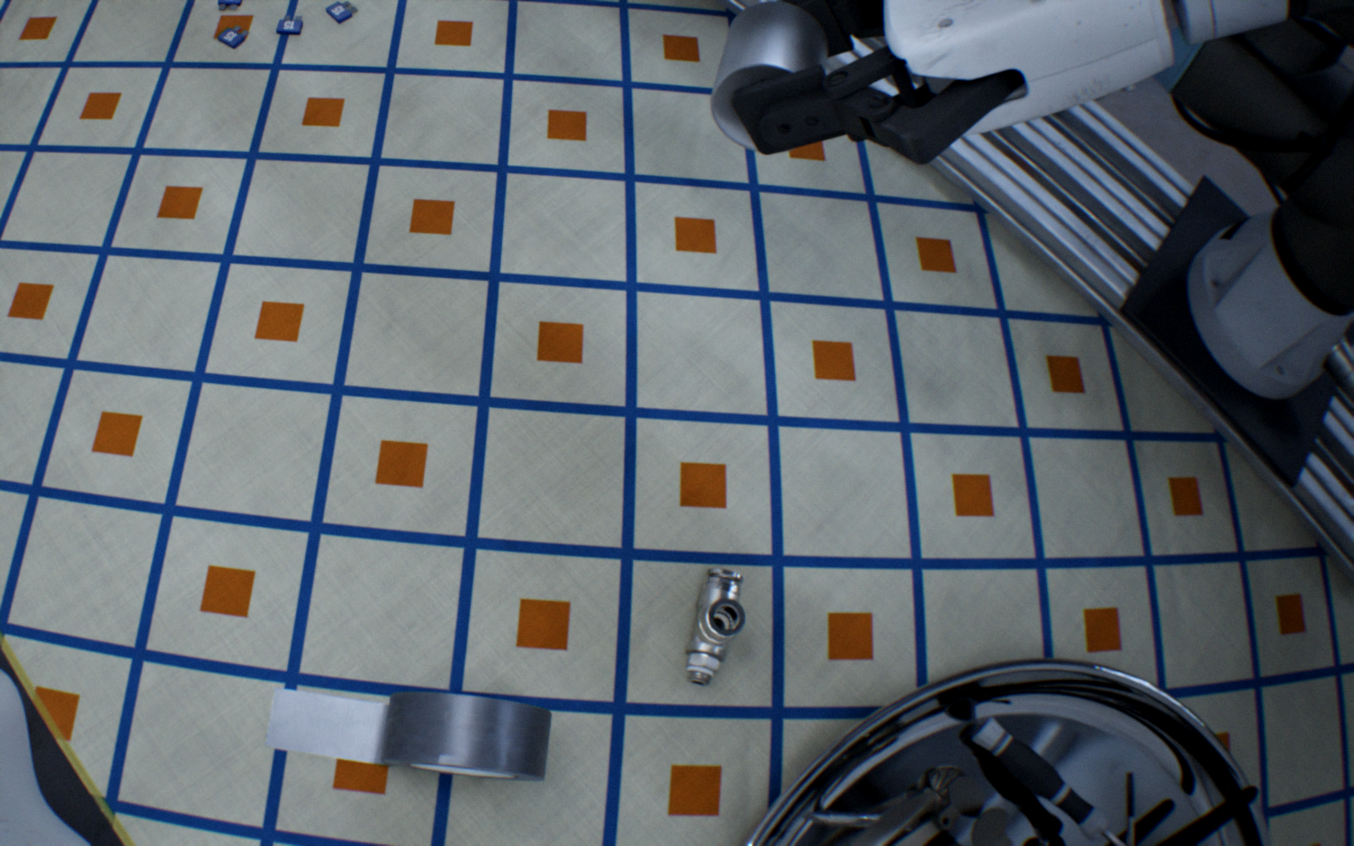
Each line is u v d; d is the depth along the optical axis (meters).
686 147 0.663
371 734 0.480
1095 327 0.564
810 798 0.432
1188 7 0.255
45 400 0.595
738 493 0.533
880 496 0.523
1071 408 0.537
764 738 0.460
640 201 0.642
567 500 0.540
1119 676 0.417
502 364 0.587
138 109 0.716
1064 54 0.276
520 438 0.562
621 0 0.743
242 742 0.481
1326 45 0.369
